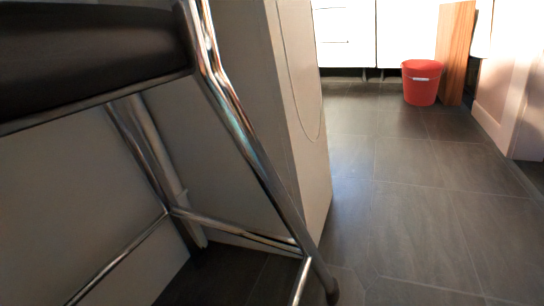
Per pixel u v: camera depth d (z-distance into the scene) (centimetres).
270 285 43.9
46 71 7.6
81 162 31.9
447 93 117.8
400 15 141.0
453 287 42.1
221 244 52.4
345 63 157.1
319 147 51.3
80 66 8.4
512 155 75.5
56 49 7.8
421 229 53.5
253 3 28.0
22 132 26.7
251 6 28.2
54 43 7.8
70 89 8.5
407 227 54.2
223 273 46.4
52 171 29.1
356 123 106.1
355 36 148.2
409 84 119.4
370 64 153.7
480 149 82.1
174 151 42.9
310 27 44.7
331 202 62.5
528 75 65.2
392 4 139.5
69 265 30.7
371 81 168.4
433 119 106.0
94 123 33.3
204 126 38.5
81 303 31.9
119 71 9.9
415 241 50.8
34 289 27.6
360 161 79.0
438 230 53.1
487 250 48.2
